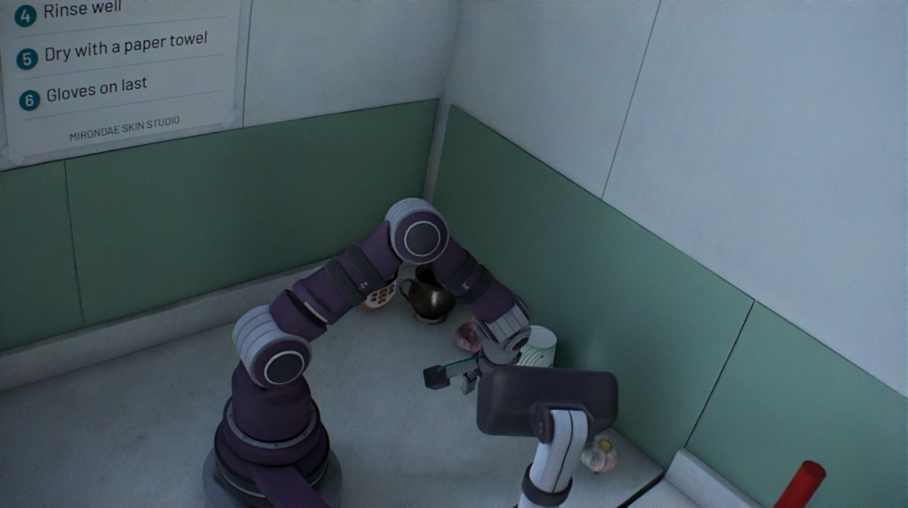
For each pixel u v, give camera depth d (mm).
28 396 834
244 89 935
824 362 830
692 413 979
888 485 794
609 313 1048
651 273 983
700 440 978
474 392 1092
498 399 484
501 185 1150
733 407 931
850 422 818
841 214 788
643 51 927
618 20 944
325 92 1037
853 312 798
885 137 737
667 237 959
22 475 730
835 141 777
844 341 811
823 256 812
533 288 1147
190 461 839
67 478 752
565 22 1004
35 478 734
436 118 1228
